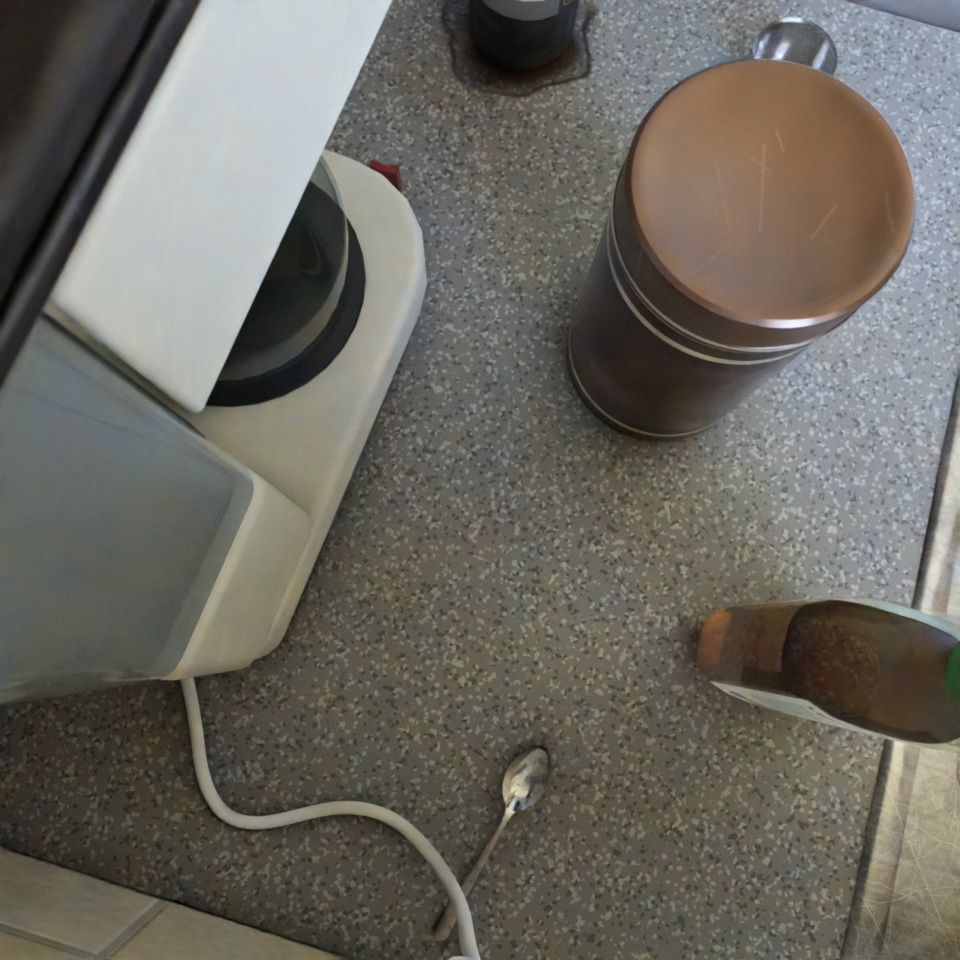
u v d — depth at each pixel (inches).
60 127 4.91
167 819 16.04
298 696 16.53
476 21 18.49
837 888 16.11
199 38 5.93
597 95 19.20
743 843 16.22
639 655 16.85
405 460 17.48
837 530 17.43
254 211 7.85
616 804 16.30
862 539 17.41
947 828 16.28
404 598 16.94
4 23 4.84
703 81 11.54
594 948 15.80
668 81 19.31
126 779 16.16
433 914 15.84
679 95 11.49
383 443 17.53
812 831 16.30
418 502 17.32
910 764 16.44
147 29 5.48
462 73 19.21
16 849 15.87
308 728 16.42
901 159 11.39
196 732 16.10
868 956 15.74
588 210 18.65
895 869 16.10
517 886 15.97
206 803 16.11
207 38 6.02
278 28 6.99
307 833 16.06
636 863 16.10
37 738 16.26
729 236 11.19
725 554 17.27
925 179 19.01
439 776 16.31
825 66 18.55
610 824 16.23
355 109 18.97
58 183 5.07
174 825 16.02
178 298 7.03
